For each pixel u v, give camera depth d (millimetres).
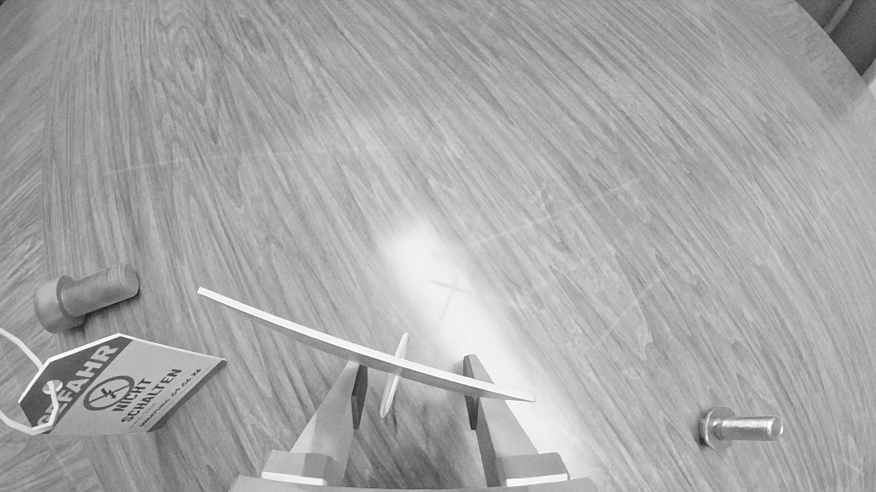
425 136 226
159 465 151
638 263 198
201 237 199
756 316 186
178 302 185
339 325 184
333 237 201
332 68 248
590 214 209
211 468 154
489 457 106
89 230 199
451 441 164
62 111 240
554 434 165
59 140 228
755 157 231
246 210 206
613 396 172
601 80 250
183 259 194
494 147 224
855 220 215
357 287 191
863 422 149
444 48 256
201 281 190
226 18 273
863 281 194
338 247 199
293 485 74
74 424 100
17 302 178
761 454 154
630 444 162
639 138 231
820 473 142
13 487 123
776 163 231
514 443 103
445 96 239
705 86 256
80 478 141
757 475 149
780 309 187
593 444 163
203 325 181
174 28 272
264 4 279
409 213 207
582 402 171
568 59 256
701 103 248
